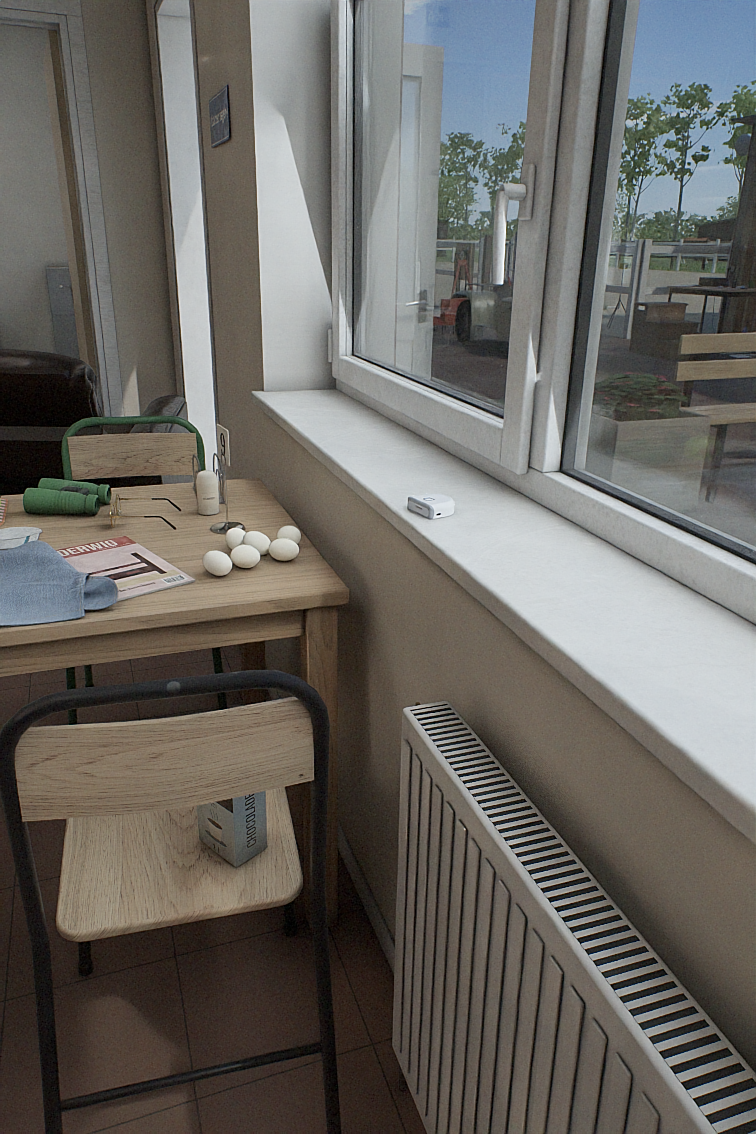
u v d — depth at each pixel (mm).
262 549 1556
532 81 1152
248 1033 1488
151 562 1519
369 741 1618
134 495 1925
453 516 1231
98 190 3748
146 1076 1414
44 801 972
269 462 2230
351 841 1831
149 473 2384
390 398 1802
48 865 1871
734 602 919
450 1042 1038
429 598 1240
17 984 1581
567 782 913
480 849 896
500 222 1179
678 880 748
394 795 1504
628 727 741
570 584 993
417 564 1272
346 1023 1509
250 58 1935
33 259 6485
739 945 683
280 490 2138
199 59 2547
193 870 1212
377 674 1523
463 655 1143
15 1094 1385
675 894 755
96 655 1362
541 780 969
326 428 1788
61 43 3560
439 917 1027
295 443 1930
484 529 1178
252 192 2069
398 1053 1278
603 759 841
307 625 1453
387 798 1546
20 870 1014
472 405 1510
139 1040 1474
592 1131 727
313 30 1946
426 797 1025
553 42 1098
